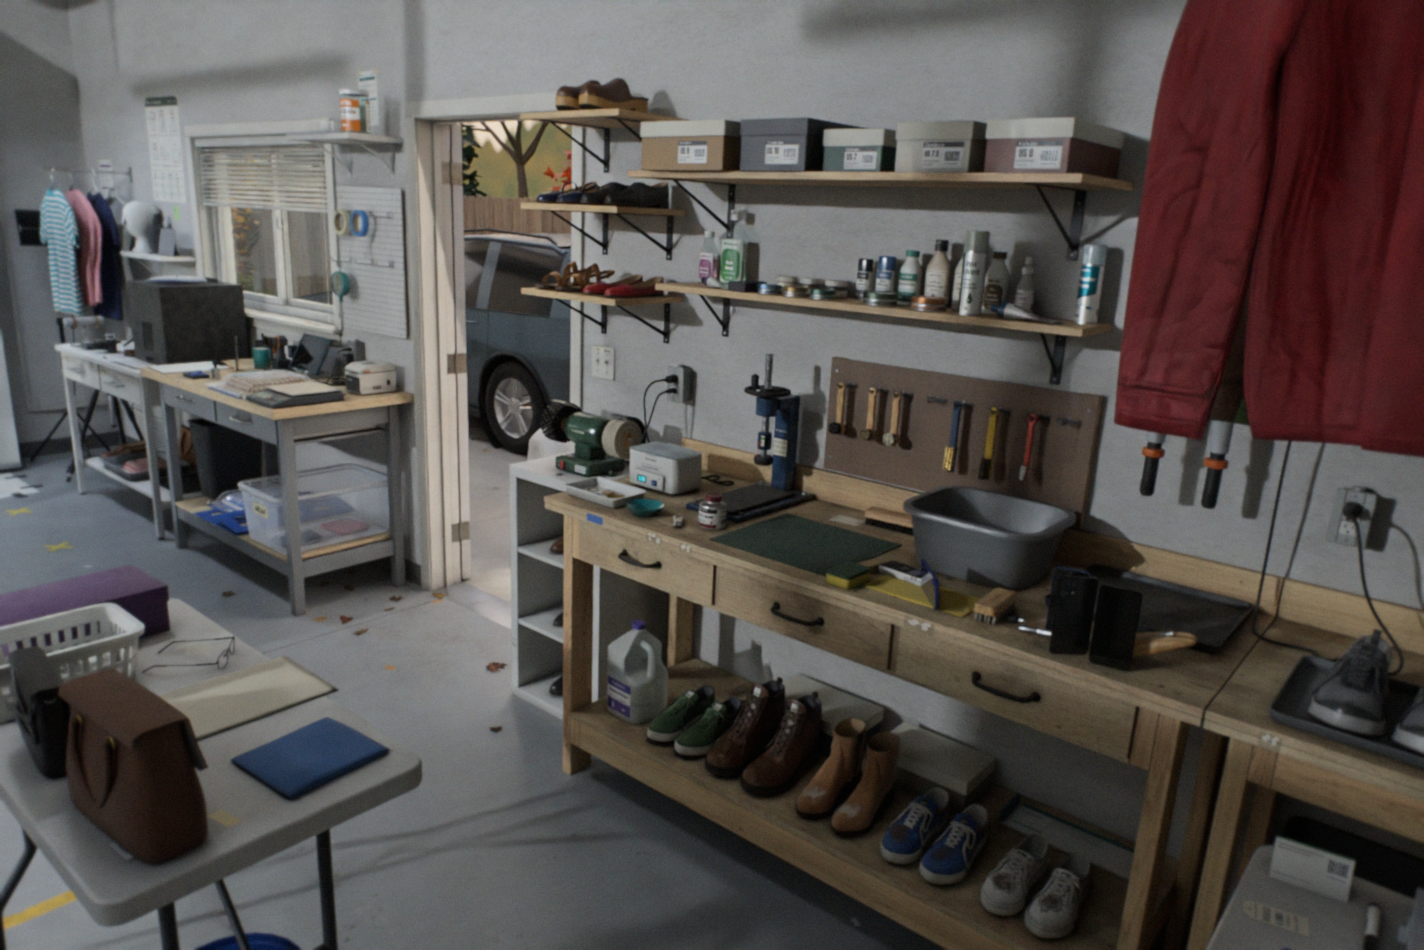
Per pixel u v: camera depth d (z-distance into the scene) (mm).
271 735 1798
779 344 2931
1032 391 2448
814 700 2754
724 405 3113
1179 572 2272
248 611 4123
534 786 2966
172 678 1992
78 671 1995
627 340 3345
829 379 2837
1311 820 1925
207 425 4850
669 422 3283
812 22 2671
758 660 3207
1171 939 2354
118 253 5646
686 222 3084
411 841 2684
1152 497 2304
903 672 2150
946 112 2468
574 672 2950
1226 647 1983
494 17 3500
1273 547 2154
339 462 4778
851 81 2626
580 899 2488
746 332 3005
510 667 3727
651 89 3084
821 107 2699
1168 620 2099
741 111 2875
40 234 5727
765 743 2780
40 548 4732
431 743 3177
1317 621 2103
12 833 2642
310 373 4478
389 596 4347
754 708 2743
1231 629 2064
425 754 3112
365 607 4217
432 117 3832
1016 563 2209
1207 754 2224
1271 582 2149
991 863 2354
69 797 1588
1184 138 989
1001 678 1996
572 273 3299
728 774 2647
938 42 2450
